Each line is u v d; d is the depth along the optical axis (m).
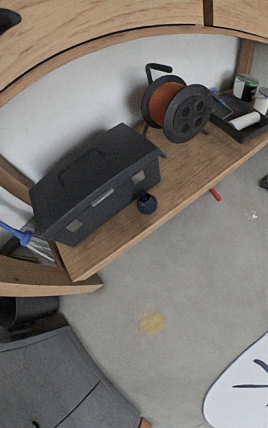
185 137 0.544
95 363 0.511
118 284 0.663
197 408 0.352
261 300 0.542
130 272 0.678
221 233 0.692
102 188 0.383
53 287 0.353
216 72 0.685
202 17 0.075
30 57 0.053
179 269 0.657
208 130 0.630
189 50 0.495
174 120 0.436
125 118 0.682
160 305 0.606
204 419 0.303
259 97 0.558
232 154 0.562
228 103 0.649
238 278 0.602
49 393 0.206
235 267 0.623
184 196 0.515
